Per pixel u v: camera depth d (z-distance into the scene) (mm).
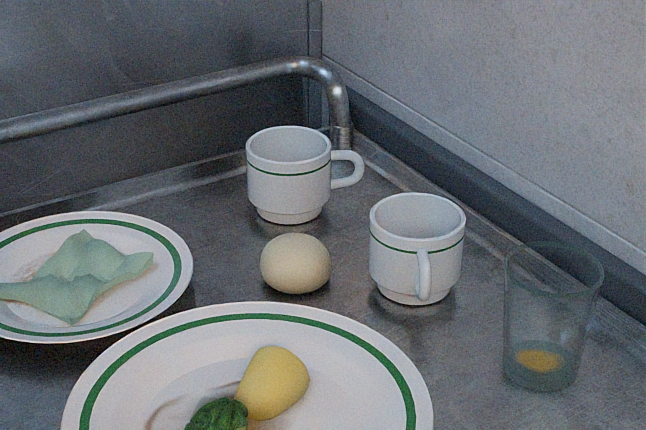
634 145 857
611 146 880
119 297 903
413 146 1089
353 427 766
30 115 1015
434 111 1081
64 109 1028
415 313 896
